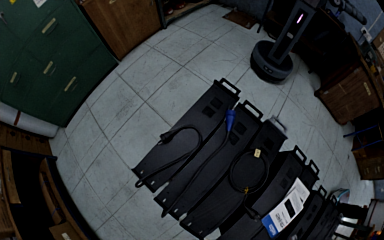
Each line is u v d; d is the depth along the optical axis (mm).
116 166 957
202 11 1493
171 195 444
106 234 757
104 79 1234
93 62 973
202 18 1426
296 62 1138
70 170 962
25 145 620
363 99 351
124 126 1052
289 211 352
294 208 351
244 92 1060
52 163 994
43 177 682
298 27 467
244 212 407
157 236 763
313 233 271
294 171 419
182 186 452
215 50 1220
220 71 1137
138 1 837
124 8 803
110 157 982
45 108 736
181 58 1213
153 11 1056
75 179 932
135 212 835
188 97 1082
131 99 1122
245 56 1181
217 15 1442
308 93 1011
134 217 821
